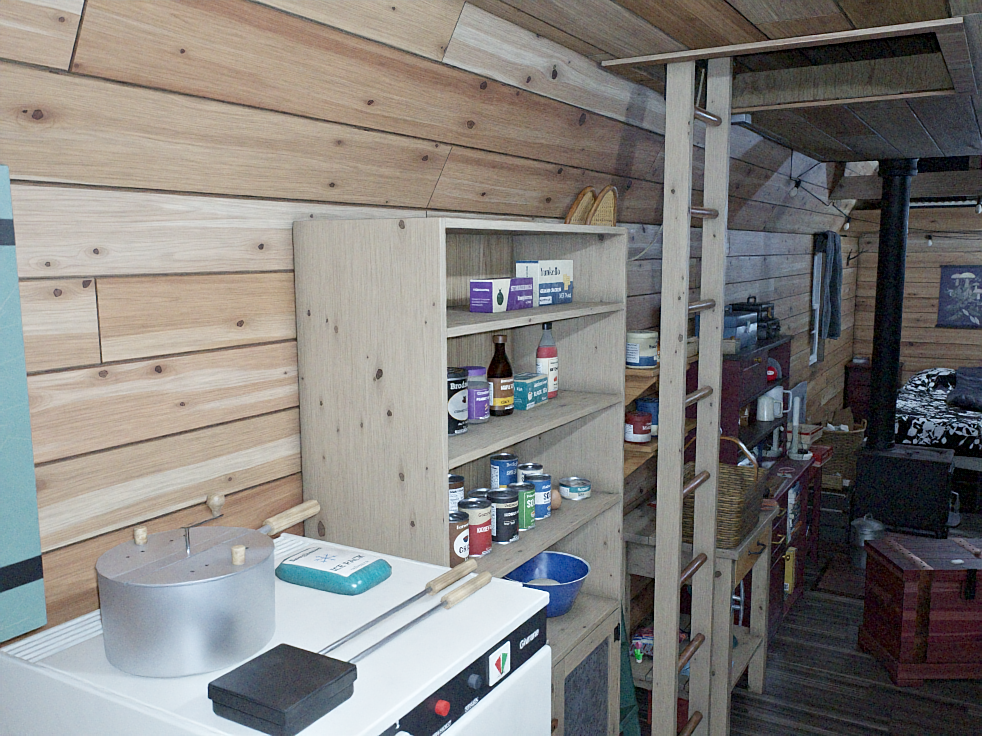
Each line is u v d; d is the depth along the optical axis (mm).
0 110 1175
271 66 1499
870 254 8233
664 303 2454
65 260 1322
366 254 1646
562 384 2461
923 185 5746
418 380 1623
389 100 1793
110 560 1174
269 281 1691
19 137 1217
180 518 1543
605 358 2384
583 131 2558
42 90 1205
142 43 1285
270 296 1696
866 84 2964
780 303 5573
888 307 5194
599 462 2434
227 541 1249
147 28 1278
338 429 1737
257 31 1436
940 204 6772
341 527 1767
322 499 1784
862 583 4805
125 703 1057
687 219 2393
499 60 2026
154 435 1483
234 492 1655
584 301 2394
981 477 6107
